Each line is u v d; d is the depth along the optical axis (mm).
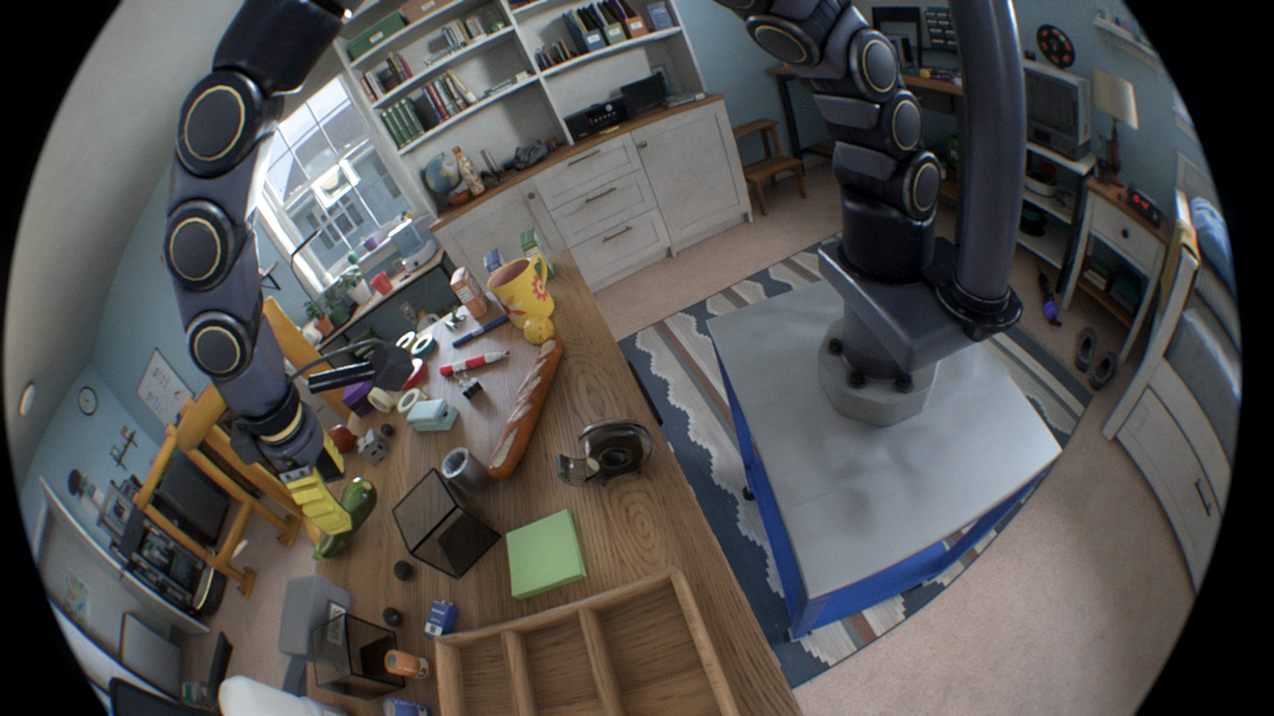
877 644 636
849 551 319
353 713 256
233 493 1398
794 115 2214
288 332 740
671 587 292
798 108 2185
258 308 151
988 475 288
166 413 1813
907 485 335
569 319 655
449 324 806
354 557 442
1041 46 454
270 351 161
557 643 285
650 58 1788
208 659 1051
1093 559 369
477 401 590
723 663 237
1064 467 602
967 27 99
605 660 251
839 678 620
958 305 242
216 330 115
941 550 563
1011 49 85
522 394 518
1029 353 890
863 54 166
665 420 1392
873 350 366
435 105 1473
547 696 249
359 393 682
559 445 464
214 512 2169
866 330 357
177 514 1699
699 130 1756
